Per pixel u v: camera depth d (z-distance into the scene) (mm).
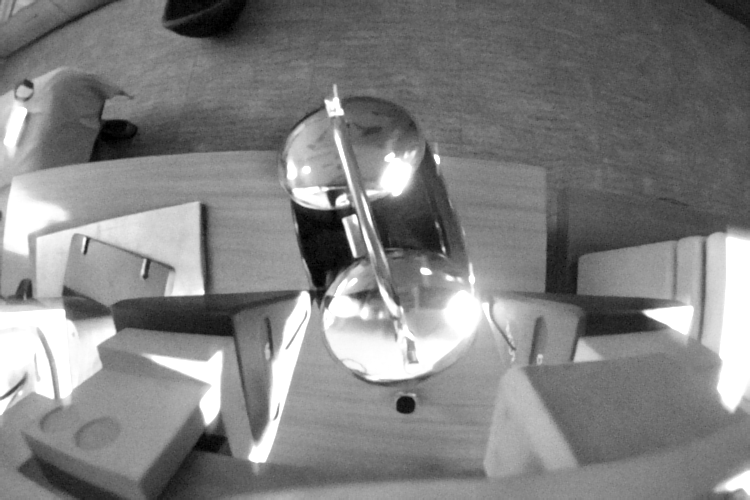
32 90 669
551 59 985
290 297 83
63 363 169
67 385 170
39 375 168
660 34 949
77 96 738
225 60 1082
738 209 887
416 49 1025
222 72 1080
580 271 266
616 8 971
